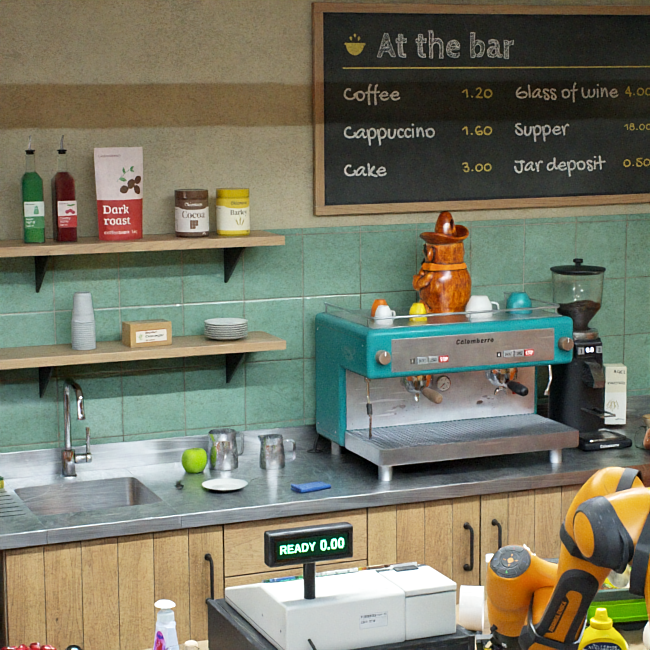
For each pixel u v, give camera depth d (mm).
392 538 4750
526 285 5476
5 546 4284
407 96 5196
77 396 4686
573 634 2661
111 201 4734
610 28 5446
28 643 4369
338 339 4967
